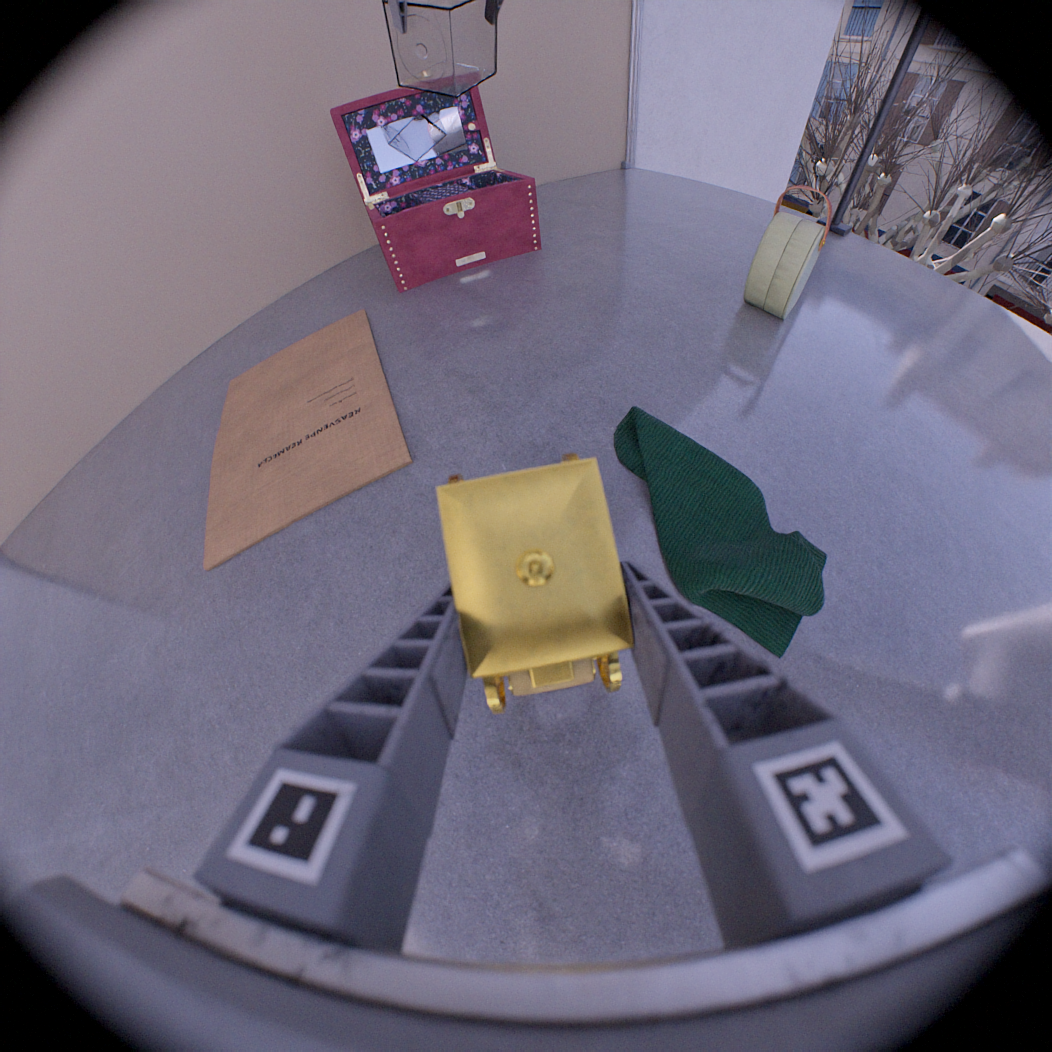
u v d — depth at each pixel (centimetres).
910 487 19.4
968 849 8.8
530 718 17.0
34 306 24.4
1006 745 10.5
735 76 64.7
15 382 26.9
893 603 16.1
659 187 57.3
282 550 23.8
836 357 26.8
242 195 34.6
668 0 41.8
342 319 38.9
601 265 38.0
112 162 21.7
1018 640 12.8
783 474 21.6
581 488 9.2
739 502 20.2
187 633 21.4
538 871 13.1
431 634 8.7
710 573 17.5
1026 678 11.7
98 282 28.7
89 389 35.4
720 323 30.2
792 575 16.3
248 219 37.5
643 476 22.5
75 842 13.4
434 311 36.4
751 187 110.4
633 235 42.7
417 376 30.7
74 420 35.8
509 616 8.6
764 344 28.3
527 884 12.8
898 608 15.9
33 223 19.7
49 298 25.3
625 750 15.6
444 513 9.4
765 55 62.0
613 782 14.9
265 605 21.8
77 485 35.9
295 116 31.0
